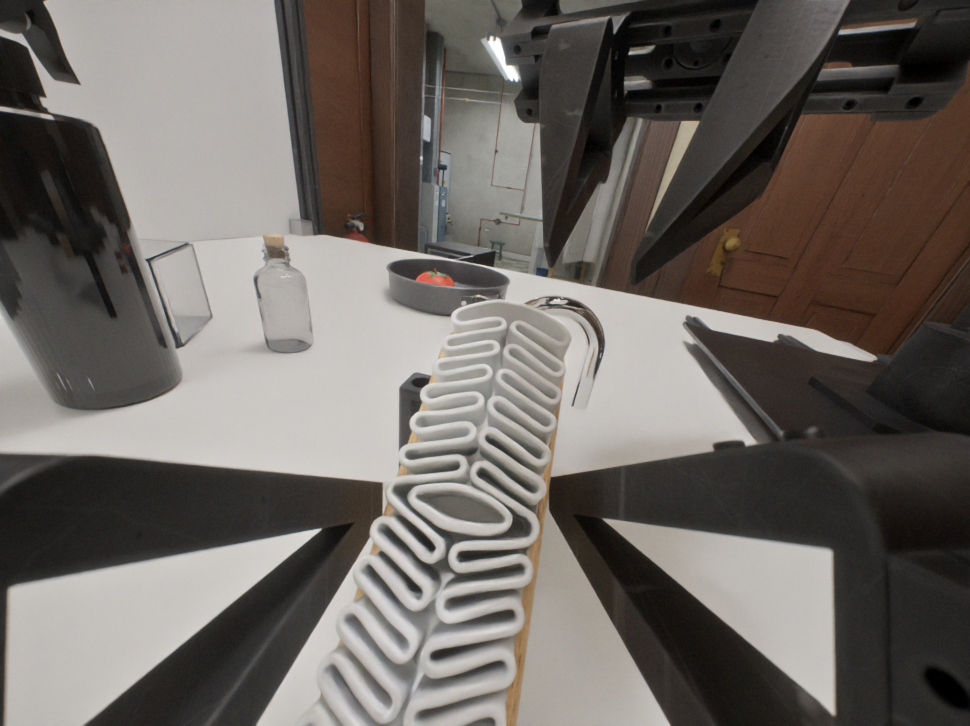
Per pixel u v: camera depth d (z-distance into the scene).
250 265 0.536
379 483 0.092
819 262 1.097
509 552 0.075
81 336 0.183
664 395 0.332
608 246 1.329
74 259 0.171
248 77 0.653
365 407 0.246
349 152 1.187
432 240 5.133
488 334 0.097
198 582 0.130
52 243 0.163
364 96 1.184
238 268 0.512
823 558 0.183
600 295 0.708
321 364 0.292
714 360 0.376
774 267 1.134
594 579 0.070
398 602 0.070
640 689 0.120
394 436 0.222
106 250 0.180
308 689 0.108
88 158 0.167
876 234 1.033
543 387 0.090
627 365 0.388
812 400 0.309
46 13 0.168
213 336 0.309
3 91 0.148
